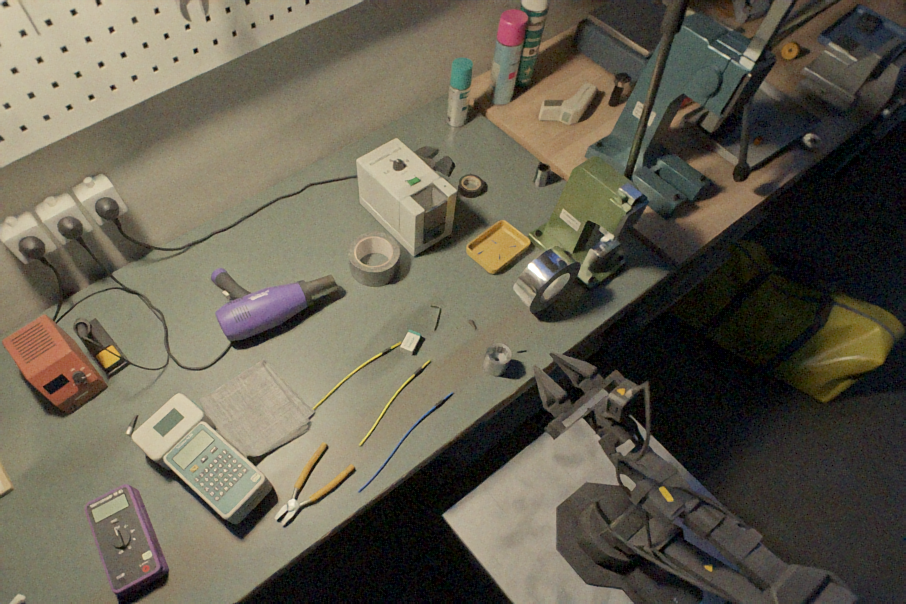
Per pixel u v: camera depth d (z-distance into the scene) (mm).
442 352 1037
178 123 986
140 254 1153
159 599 848
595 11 1349
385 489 926
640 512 915
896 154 2504
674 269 1148
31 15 694
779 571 679
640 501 788
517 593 992
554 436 809
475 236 1158
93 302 1086
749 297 1819
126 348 1041
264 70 1016
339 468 940
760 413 1937
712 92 953
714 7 1516
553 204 1197
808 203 2367
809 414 1936
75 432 967
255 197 1205
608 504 979
